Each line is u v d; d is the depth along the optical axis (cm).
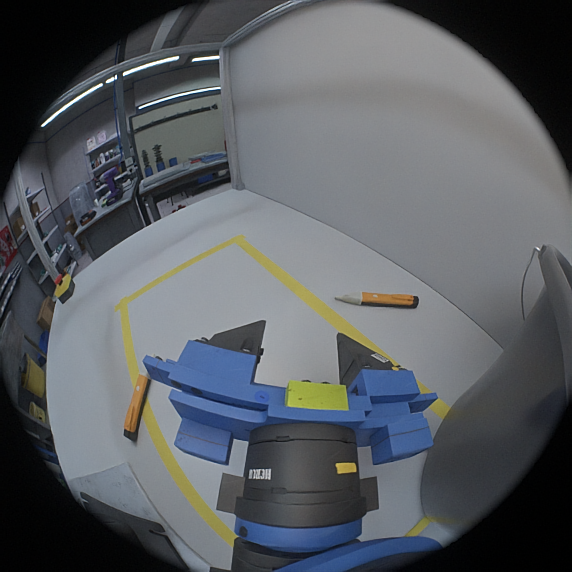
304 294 34.8
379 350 26.8
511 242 16.3
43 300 112.1
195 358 10.0
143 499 8.7
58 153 101.6
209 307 33.4
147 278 39.4
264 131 47.6
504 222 16.3
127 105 164.4
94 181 221.8
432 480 9.1
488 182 15.7
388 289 34.9
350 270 38.7
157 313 32.5
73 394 17.3
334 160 37.9
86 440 12.1
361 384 10.9
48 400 12.7
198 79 202.0
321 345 28.1
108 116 149.9
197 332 29.9
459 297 29.7
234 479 5.7
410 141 23.0
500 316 22.1
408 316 30.5
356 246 44.2
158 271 40.9
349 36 12.2
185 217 59.9
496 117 7.2
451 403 19.0
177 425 19.4
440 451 11.3
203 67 183.2
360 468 15.7
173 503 10.4
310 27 13.3
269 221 53.0
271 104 38.8
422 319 29.9
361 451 17.3
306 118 35.3
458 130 14.8
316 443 6.5
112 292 36.7
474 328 27.0
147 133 98.1
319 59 20.9
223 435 8.5
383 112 22.7
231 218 55.7
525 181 9.2
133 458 13.8
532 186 8.3
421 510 8.2
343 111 28.1
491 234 19.4
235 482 5.5
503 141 9.0
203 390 8.5
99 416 16.7
